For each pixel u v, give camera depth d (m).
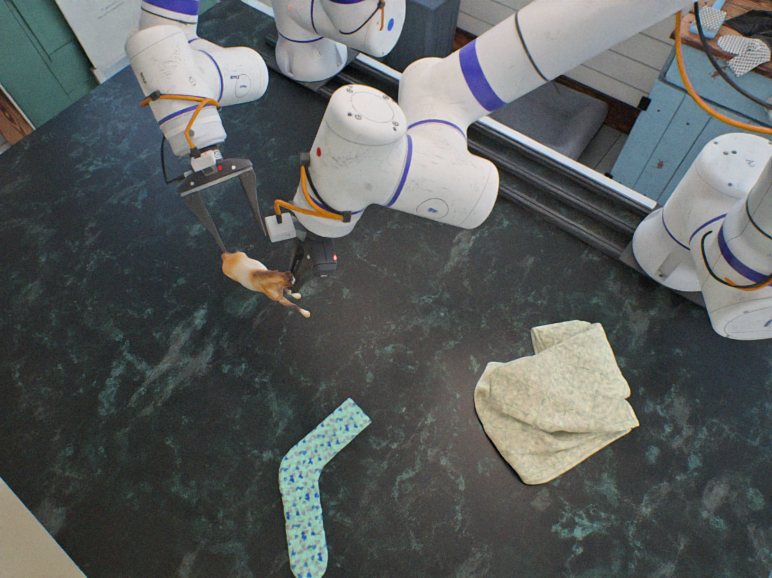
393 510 0.989
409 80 0.811
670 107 1.758
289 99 1.516
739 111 1.628
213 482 1.023
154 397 1.108
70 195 1.375
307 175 0.712
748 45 1.486
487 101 0.757
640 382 1.089
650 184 2.022
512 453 1.003
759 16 1.595
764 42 1.503
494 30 0.727
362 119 0.644
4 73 1.814
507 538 0.960
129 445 1.062
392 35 1.347
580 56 0.691
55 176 1.407
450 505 0.989
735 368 1.096
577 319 1.161
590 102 2.380
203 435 1.067
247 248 1.278
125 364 1.146
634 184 2.071
